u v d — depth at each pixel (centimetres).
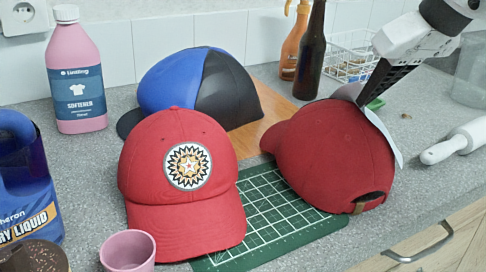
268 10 100.9
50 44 63.1
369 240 53.1
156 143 49.0
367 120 56.1
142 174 48.8
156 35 88.8
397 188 63.3
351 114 55.9
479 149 75.3
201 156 48.8
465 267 101.4
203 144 49.7
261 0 100.0
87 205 55.6
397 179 65.4
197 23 92.5
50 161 63.9
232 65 73.0
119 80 89.5
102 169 62.9
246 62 105.3
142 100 70.8
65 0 77.0
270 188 60.7
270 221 54.5
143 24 86.1
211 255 48.8
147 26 86.7
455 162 70.9
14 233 42.3
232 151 54.7
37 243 39.3
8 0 67.8
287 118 81.3
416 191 62.9
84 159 64.9
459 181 65.9
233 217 51.1
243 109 74.1
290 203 58.0
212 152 50.1
